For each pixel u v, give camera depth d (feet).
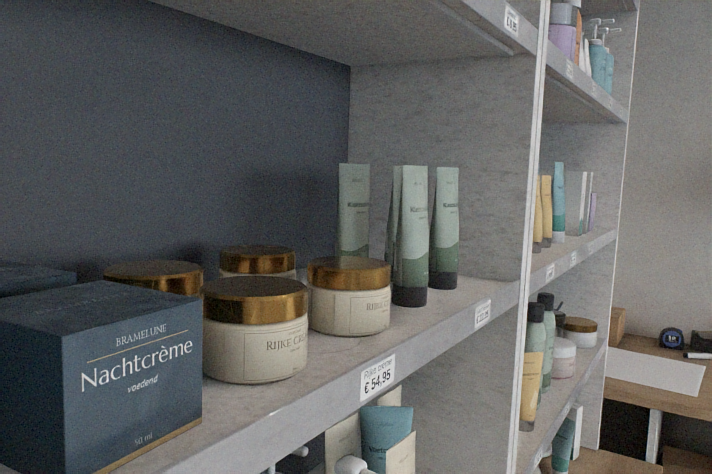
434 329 1.453
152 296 0.868
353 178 1.793
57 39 1.352
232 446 0.832
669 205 6.266
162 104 1.627
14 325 0.704
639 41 6.288
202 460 0.781
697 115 6.055
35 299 0.825
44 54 1.329
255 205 2.008
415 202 1.666
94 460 0.716
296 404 0.960
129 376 0.753
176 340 0.824
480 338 2.231
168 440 0.828
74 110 1.404
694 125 6.077
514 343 2.159
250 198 1.982
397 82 2.330
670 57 6.143
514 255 2.130
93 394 0.706
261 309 1.028
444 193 1.922
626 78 4.396
